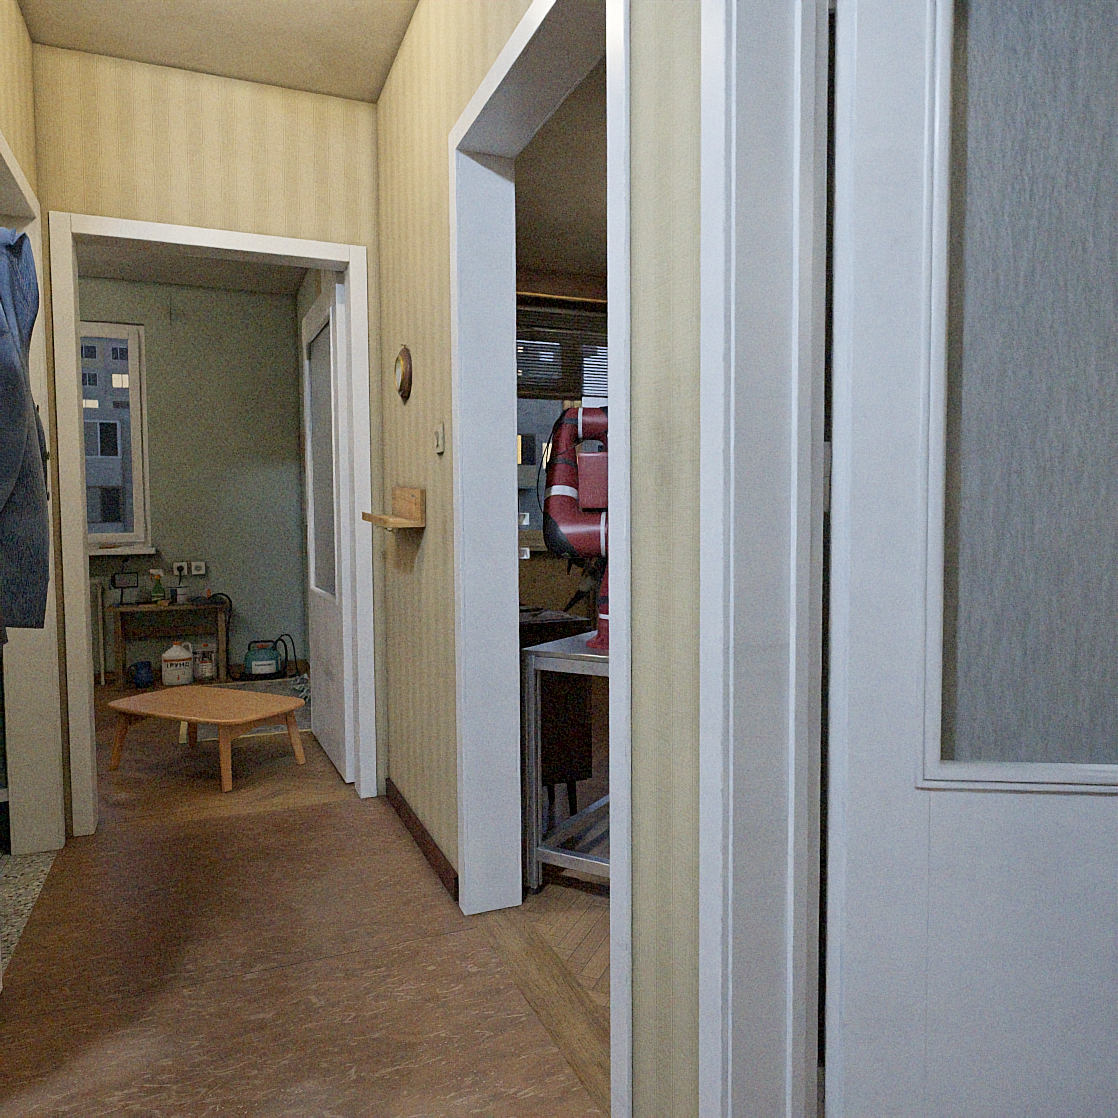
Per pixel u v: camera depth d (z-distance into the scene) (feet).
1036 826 3.706
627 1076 4.651
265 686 17.870
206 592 19.006
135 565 18.431
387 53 9.296
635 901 4.575
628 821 4.575
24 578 5.067
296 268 17.328
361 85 9.983
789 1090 3.856
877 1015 3.830
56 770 9.114
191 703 11.978
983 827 3.732
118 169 9.409
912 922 3.789
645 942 4.481
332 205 10.300
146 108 9.486
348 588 11.179
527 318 18.499
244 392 19.109
